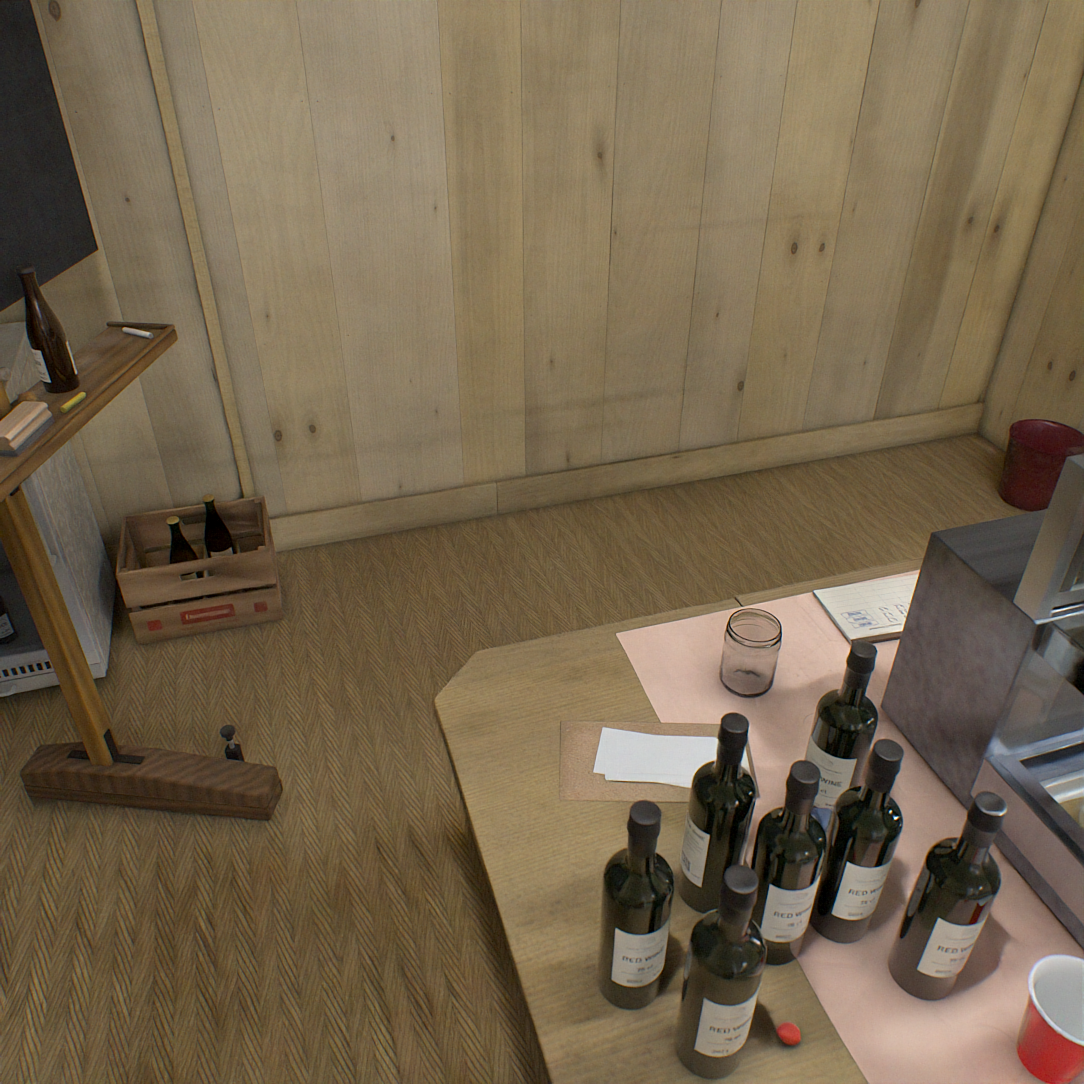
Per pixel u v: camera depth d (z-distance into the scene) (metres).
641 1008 1.059
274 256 2.514
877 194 2.969
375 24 2.285
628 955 0.993
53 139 1.732
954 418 3.592
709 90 2.623
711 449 3.314
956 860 0.964
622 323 2.946
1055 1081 0.982
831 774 1.184
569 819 1.272
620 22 2.452
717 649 1.554
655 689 1.477
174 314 2.519
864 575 1.723
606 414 3.117
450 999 1.804
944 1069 1.004
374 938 1.907
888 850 1.023
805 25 2.604
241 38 2.217
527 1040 1.740
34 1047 1.727
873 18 2.652
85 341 2.488
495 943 1.899
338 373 2.753
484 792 1.310
